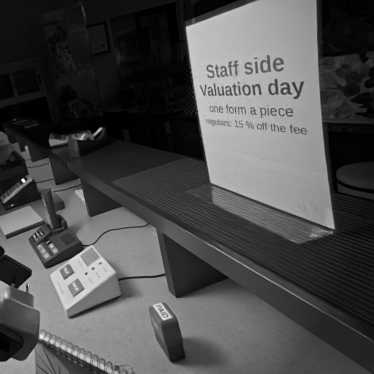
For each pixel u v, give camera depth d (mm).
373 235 416
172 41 4969
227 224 493
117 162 937
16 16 4259
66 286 750
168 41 4966
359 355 318
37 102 4197
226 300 655
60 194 1419
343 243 411
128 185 728
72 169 1056
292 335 567
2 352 295
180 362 555
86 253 814
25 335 307
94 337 636
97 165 955
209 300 663
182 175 718
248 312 621
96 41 4582
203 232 492
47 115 3944
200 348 571
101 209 1132
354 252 394
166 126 5114
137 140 2802
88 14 4499
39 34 4370
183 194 622
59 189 1486
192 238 499
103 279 707
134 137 2826
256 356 543
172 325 543
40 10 4325
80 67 3666
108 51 4638
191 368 542
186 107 2165
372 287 346
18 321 312
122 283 761
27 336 307
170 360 555
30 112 4195
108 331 641
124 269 808
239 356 547
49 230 994
